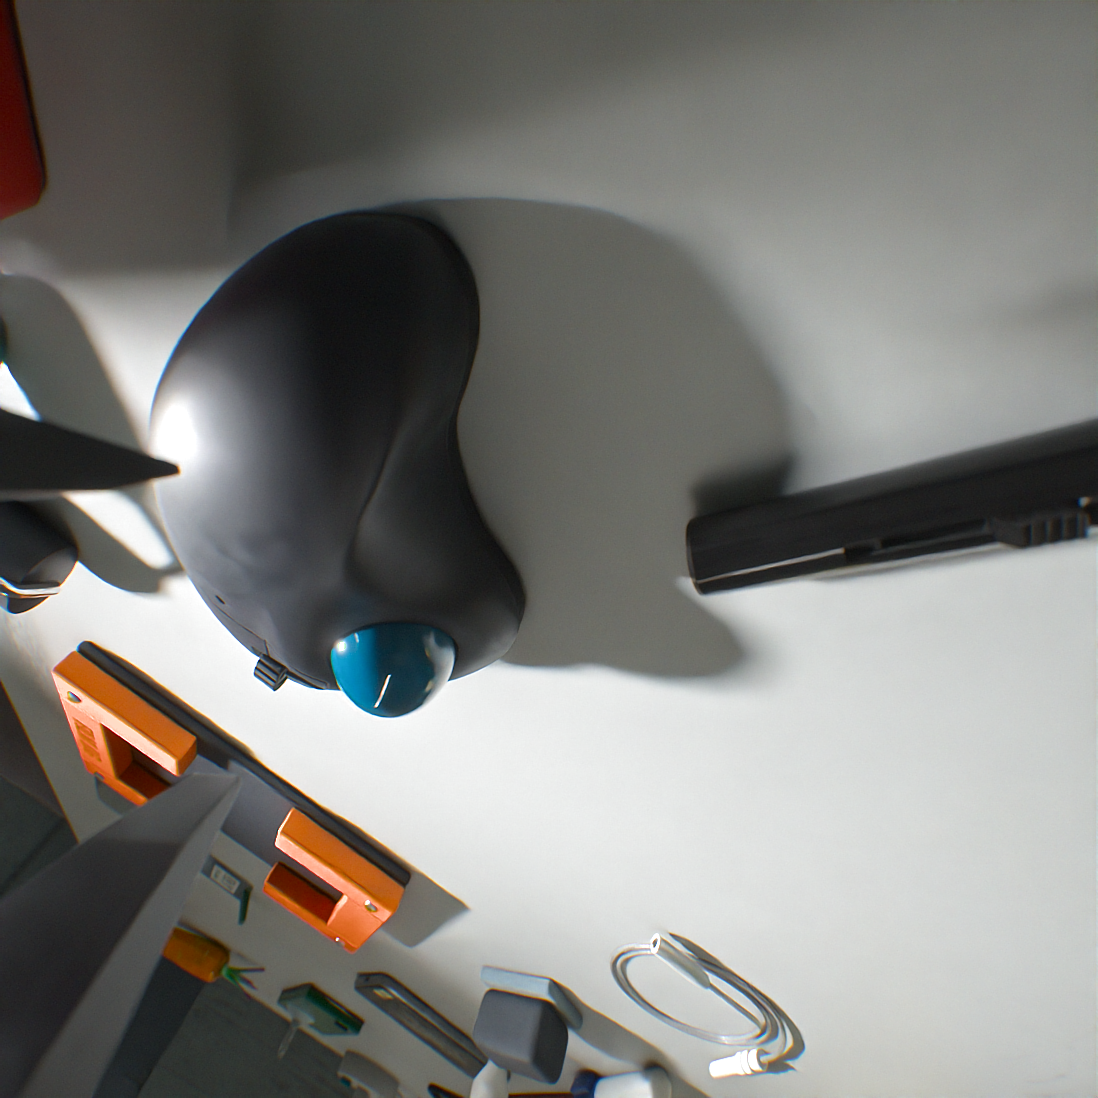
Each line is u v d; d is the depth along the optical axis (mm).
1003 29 71
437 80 96
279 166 114
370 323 96
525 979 333
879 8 74
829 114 81
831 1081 267
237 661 243
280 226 122
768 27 78
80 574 251
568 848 231
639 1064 356
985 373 91
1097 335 84
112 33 111
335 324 95
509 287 111
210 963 650
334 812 302
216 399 99
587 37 86
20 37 119
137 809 92
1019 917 159
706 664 148
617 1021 326
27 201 133
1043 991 174
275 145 112
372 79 99
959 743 134
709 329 103
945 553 95
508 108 95
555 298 109
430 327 101
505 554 152
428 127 100
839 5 75
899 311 91
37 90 124
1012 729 126
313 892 368
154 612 246
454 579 135
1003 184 79
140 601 245
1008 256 83
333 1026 636
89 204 136
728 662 145
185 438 104
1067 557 102
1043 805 135
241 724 280
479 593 139
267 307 95
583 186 97
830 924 195
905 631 122
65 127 127
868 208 85
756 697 148
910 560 98
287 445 99
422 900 330
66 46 116
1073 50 70
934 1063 223
